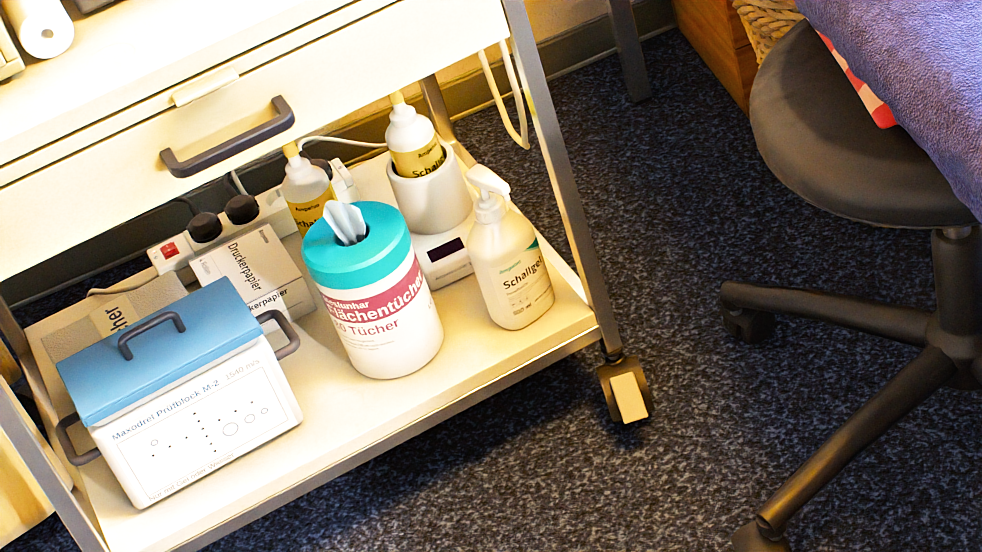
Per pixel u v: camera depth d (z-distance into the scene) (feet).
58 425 5.749
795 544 5.667
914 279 6.466
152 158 4.892
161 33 4.885
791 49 5.134
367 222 5.784
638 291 6.790
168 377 5.532
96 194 4.874
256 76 4.898
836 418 6.038
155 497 5.766
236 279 6.344
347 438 5.826
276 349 6.268
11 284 7.635
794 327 6.428
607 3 7.397
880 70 4.120
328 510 6.299
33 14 4.833
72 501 5.432
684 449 6.101
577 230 5.758
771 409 6.145
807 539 5.670
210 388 5.634
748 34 6.483
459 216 6.279
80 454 6.095
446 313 6.190
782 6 5.910
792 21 5.948
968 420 5.886
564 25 7.949
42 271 7.654
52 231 4.876
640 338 6.585
